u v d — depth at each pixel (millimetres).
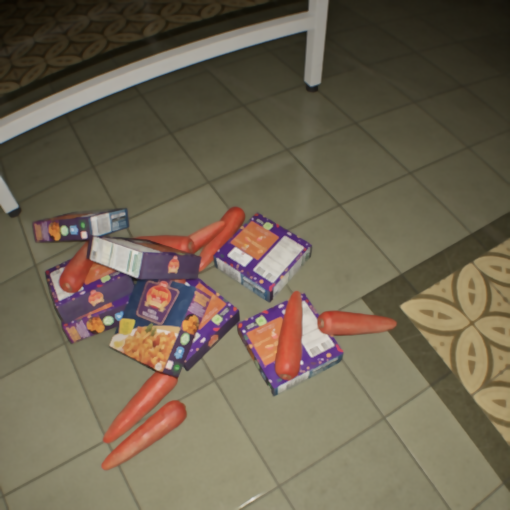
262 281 793
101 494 659
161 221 905
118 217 825
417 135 1037
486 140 1039
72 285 679
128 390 739
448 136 1039
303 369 718
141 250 650
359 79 1145
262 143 1014
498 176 978
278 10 1343
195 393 738
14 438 696
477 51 1256
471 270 852
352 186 951
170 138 1025
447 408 724
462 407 724
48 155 1010
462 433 704
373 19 1325
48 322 798
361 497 660
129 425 688
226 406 728
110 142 1024
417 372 754
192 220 906
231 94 1106
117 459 660
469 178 971
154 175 967
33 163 999
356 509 652
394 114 1073
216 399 733
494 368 756
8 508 642
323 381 748
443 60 1214
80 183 961
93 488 663
